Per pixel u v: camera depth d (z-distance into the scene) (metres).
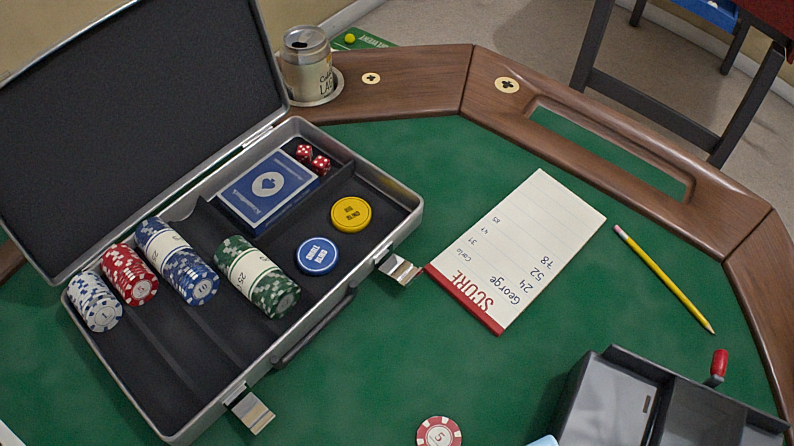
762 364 0.432
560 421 0.369
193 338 0.447
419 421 0.416
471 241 0.521
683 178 0.591
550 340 0.461
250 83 0.542
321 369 0.444
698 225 0.531
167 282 0.469
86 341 0.450
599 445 0.348
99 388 0.423
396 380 0.439
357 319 0.475
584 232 0.529
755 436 0.337
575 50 2.030
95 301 0.430
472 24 2.117
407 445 0.404
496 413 0.420
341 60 0.697
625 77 1.932
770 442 0.330
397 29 2.079
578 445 0.350
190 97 0.493
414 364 0.448
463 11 2.183
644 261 0.512
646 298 0.486
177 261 0.453
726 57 1.935
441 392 0.432
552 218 0.540
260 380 0.436
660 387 0.375
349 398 0.428
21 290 0.480
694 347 0.450
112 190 0.464
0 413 0.394
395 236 0.494
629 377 0.381
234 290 0.466
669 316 0.473
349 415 0.419
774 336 0.440
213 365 0.433
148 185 0.494
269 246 0.511
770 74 1.031
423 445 0.400
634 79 1.928
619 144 0.627
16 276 0.491
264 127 0.568
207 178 0.528
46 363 0.433
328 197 0.550
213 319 0.457
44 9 1.007
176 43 0.457
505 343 0.460
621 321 0.471
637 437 0.350
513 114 0.634
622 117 0.639
